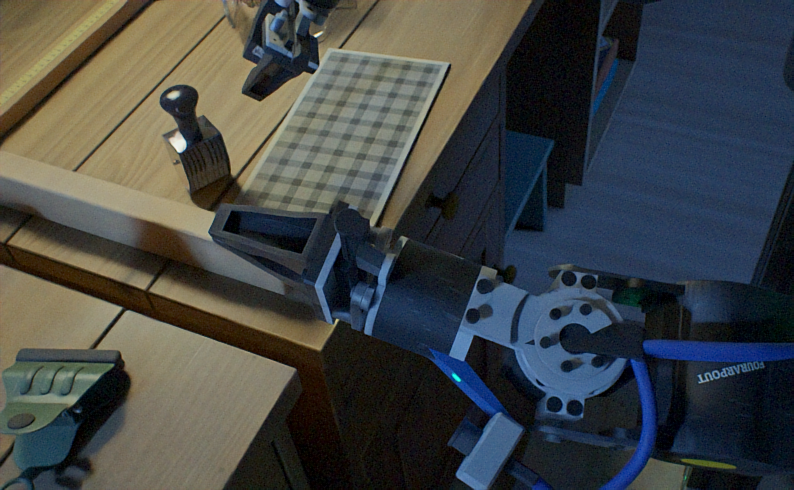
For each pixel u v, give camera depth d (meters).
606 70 1.911
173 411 0.620
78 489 0.585
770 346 0.398
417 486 1.196
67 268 0.787
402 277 0.428
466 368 0.431
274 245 0.445
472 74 0.913
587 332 0.413
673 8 2.348
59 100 0.953
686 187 1.896
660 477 0.945
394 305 0.428
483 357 1.394
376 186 0.807
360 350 0.837
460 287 0.427
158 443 0.603
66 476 0.593
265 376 0.633
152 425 0.614
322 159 0.840
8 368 0.627
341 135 0.861
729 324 0.423
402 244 0.441
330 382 0.784
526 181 1.617
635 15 1.964
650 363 0.441
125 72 0.976
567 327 0.415
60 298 0.703
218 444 0.598
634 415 0.999
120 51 1.006
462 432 0.426
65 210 0.792
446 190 0.954
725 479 0.825
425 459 1.197
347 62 0.942
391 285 0.428
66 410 0.598
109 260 0.781
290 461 0.707
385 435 0.990
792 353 0.400
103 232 0.792
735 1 2.342
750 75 2.129
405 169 0.825
